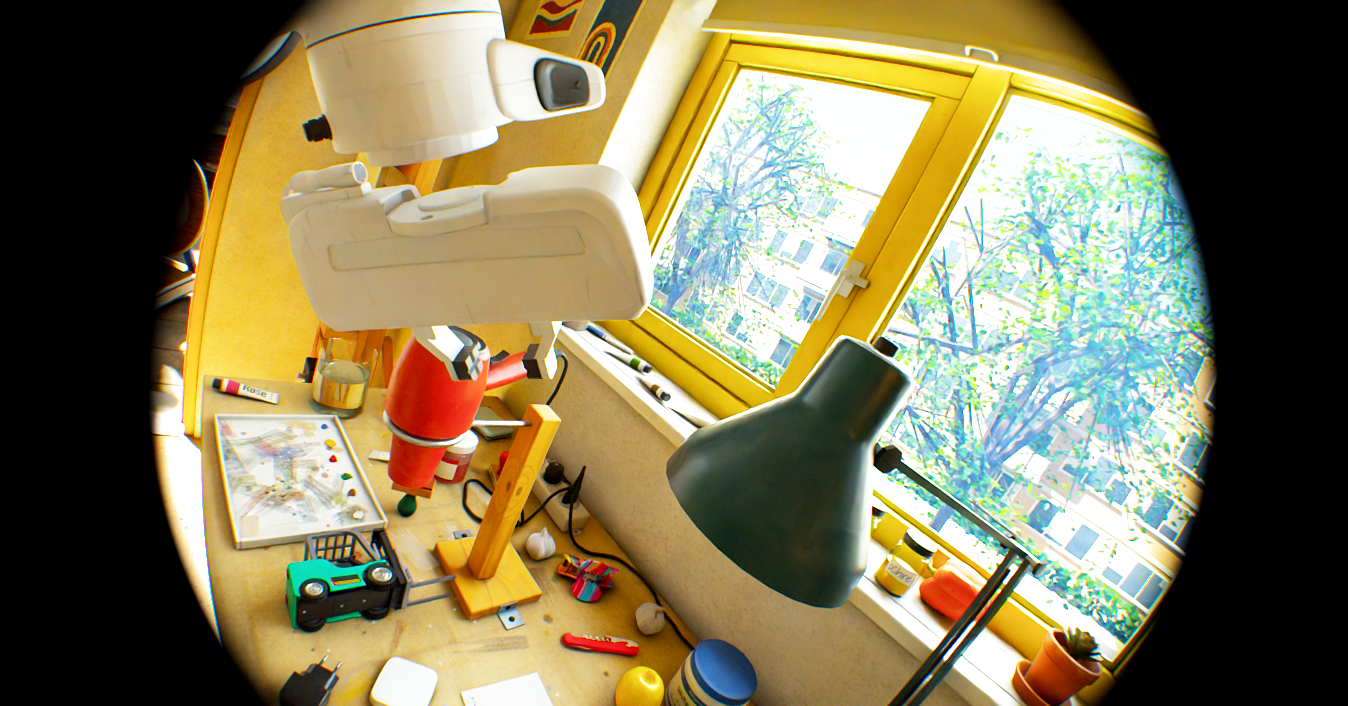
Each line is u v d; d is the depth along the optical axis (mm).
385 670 477
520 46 189
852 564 250
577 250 229
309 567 494
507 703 527
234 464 610
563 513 872
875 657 611
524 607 676
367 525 649
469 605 612
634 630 734
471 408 478
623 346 1107
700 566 808
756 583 738
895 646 597
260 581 494
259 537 530
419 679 489
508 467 624
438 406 446
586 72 219
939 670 491
